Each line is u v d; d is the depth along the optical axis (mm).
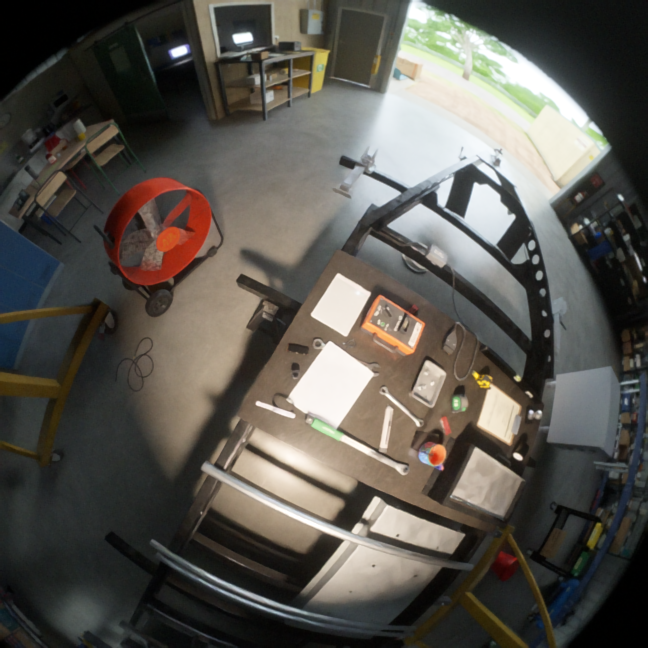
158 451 1451
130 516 1387
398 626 754
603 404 700
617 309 1429
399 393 921
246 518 1404
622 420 1207
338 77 2114
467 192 1080
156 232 1149
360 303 950
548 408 1471
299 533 1391
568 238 1793
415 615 785
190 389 1499
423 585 850
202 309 1559
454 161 1822
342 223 1641
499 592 1211
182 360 1520
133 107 1565
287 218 1644
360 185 1700
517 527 1334
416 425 906
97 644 695
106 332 1434
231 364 1517
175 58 1350
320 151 1760
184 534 859
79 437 1451
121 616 1212
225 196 1678
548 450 1421
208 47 693
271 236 1624
